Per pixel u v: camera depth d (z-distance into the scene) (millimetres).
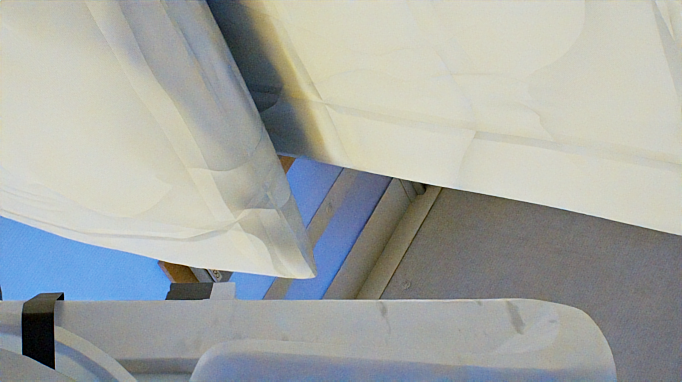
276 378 180
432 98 778
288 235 872
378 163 860
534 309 239
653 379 1904
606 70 681
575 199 780
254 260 873
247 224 842
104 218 834
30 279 1604
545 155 765
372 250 2209
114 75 725
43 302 192
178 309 241
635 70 670
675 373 1898
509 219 2186
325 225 2088
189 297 284
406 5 721
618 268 2048
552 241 2126
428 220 2247
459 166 816
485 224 2197
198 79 764
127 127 753
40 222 892
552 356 193
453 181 833
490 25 699
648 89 676
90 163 778
